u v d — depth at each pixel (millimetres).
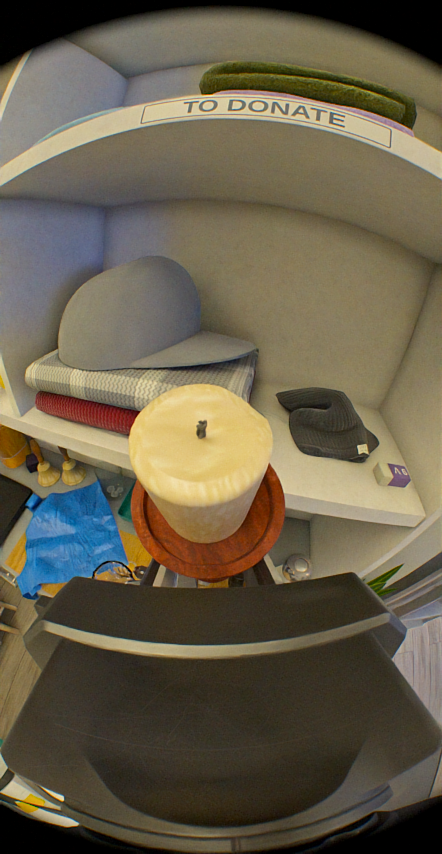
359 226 226
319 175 118
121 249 319
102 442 260
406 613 584
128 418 249
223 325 381
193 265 326
